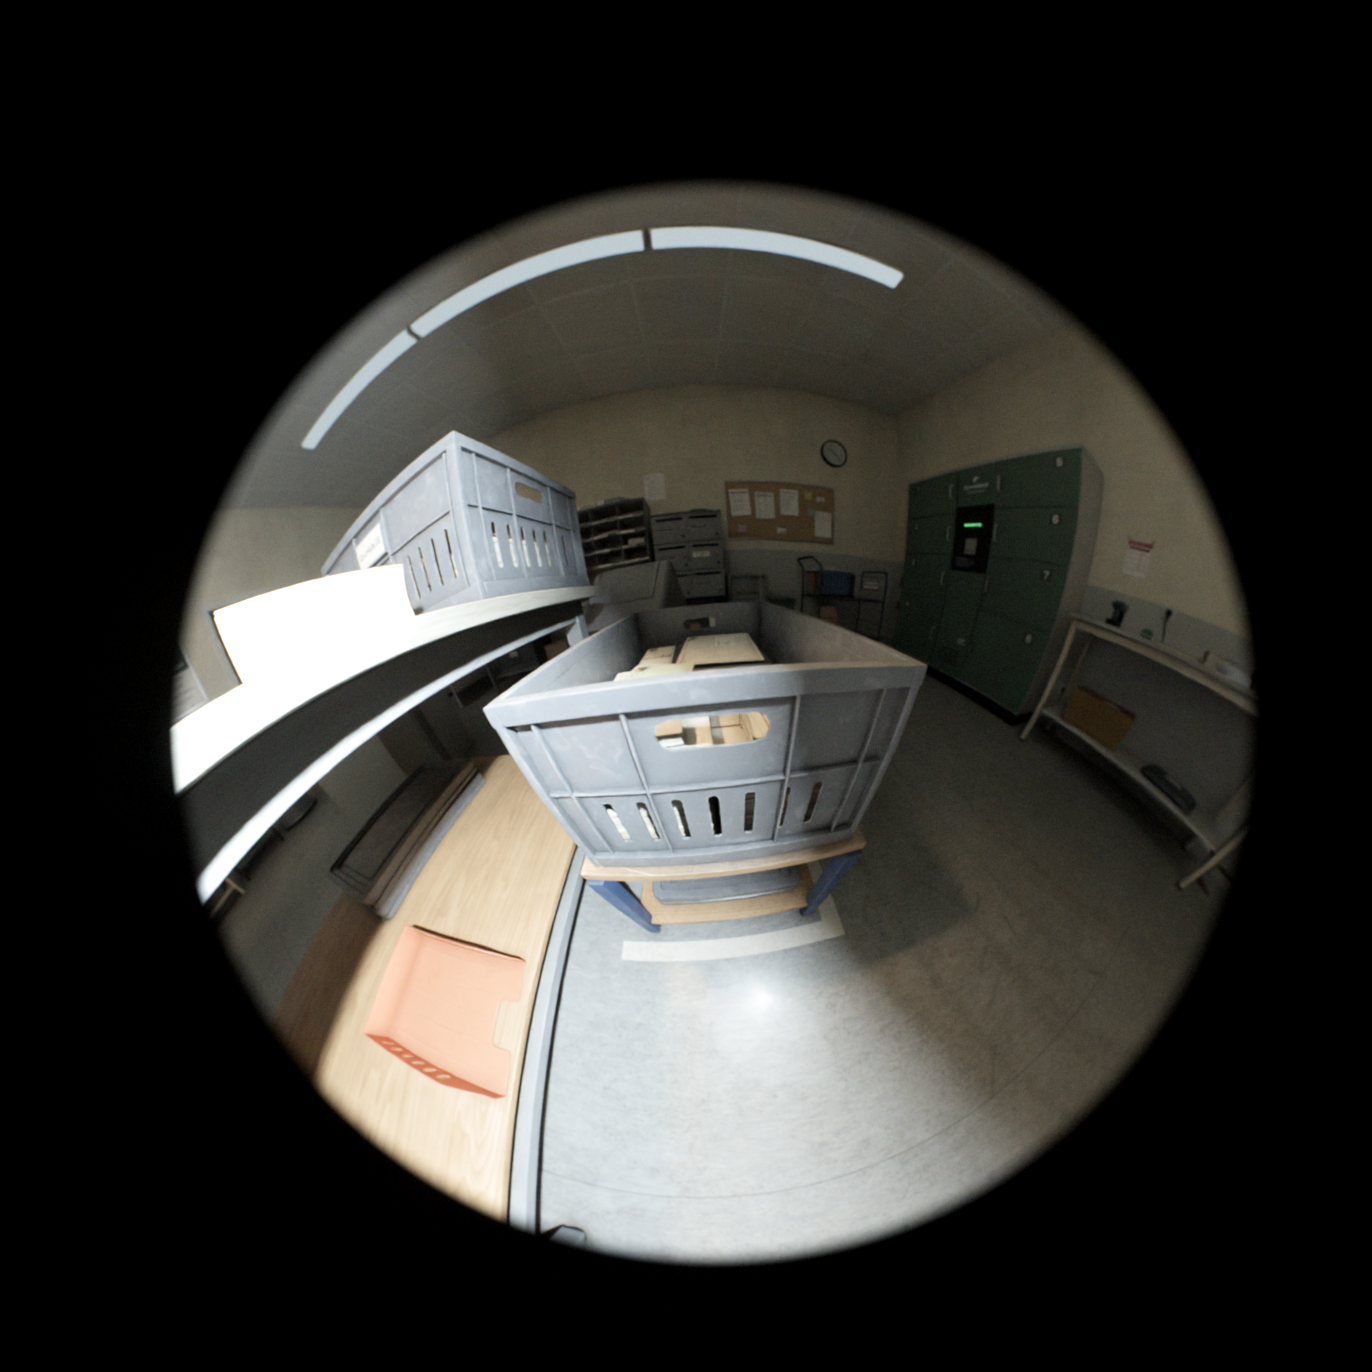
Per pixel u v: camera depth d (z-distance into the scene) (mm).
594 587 568
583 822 259
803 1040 263
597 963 421
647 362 859
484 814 588
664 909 489
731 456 1701
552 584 421
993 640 1091
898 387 854
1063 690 791
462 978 205
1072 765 645
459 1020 137
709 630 701
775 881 489
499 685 2496
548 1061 193
